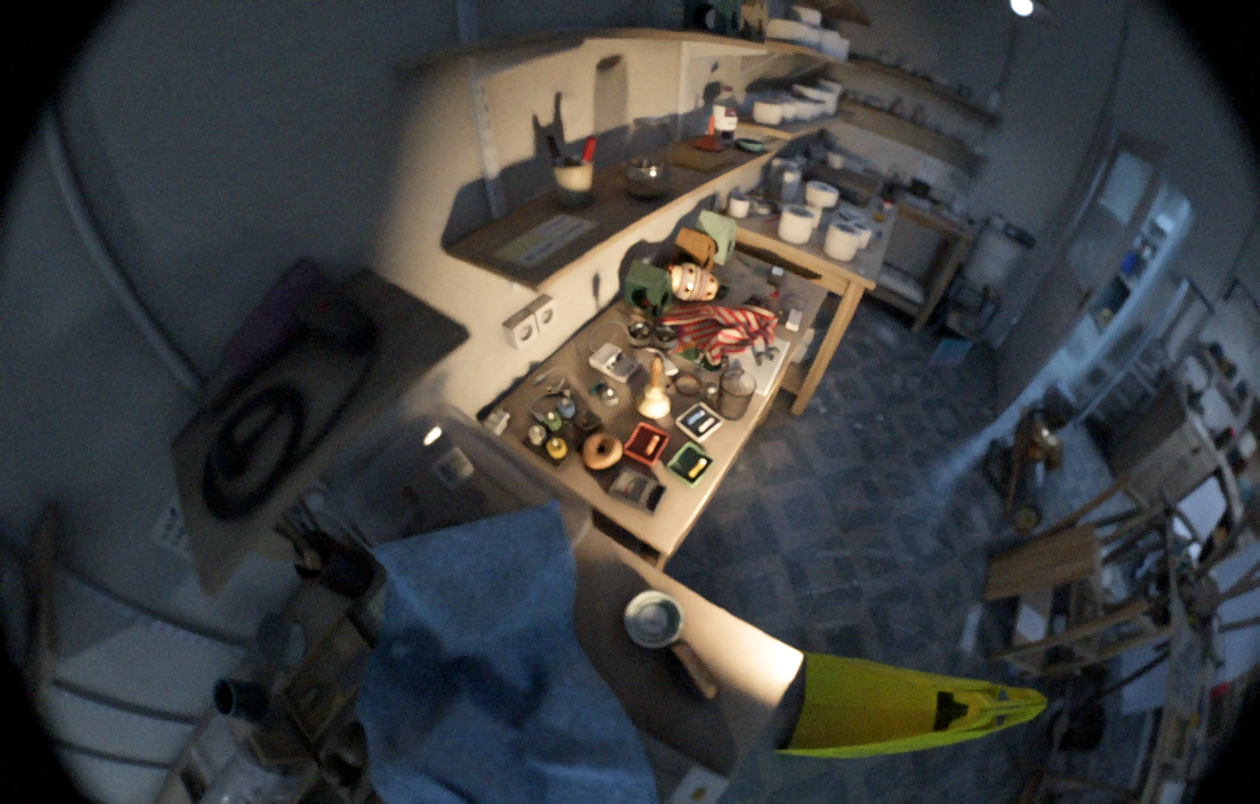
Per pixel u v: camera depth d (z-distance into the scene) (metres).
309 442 0.302
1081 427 1.910
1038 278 1.781
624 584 0.645
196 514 0.240
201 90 0.140
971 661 1.132
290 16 0.169
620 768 0.395
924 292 2.360
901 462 1.758
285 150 0.287
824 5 1.071
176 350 0.267
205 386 0.293
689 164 0.808
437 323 0.400
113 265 0.138
